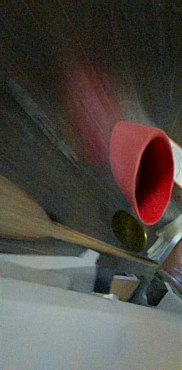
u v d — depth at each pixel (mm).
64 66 148
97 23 148
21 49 134
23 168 168
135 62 175
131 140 168
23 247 221
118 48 162
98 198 233
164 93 208
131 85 182
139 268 521
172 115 231
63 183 194
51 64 144
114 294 660
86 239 251
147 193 257
